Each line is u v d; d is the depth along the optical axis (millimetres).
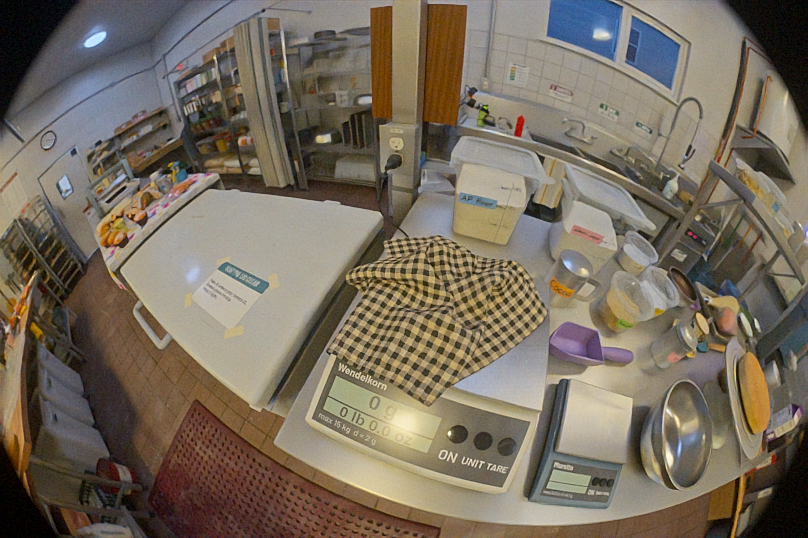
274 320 428
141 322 407
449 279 307
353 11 1219
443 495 214
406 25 300
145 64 1409
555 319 384
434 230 542
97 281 1550
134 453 613
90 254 1930
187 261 539
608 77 982
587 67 1019
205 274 505
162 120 2540
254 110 1606
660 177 1195
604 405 241
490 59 1313
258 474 783
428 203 621
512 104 1511
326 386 259
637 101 974
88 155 1271
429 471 211
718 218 988
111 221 640
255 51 1141
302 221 642
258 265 526
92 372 837
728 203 174
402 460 219
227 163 2548
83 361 821
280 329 416
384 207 2248
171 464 672
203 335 391
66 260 1246
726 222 878
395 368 246
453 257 332
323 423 243
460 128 1396
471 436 220
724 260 1022
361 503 763
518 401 221
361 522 689
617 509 145
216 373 344
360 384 256
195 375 1090
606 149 1396
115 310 1310
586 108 1288
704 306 366
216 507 603
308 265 526
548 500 182
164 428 811
